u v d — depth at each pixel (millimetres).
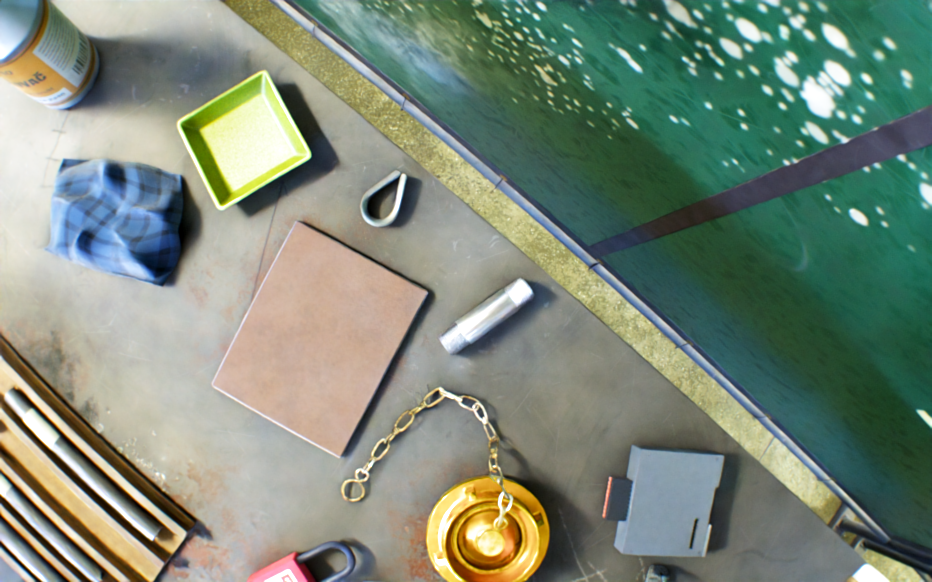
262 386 567
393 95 1176
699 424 607
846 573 614
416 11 800
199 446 567
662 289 1037
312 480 575
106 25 578
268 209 584
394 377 586
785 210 580
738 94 493
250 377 566
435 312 592
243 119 580
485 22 698
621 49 563
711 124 558
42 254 562
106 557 538
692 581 599
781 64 423
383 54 1034
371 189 581
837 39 361
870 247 515
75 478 544
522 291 578
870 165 432
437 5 745
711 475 578
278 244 583
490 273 597
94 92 574
